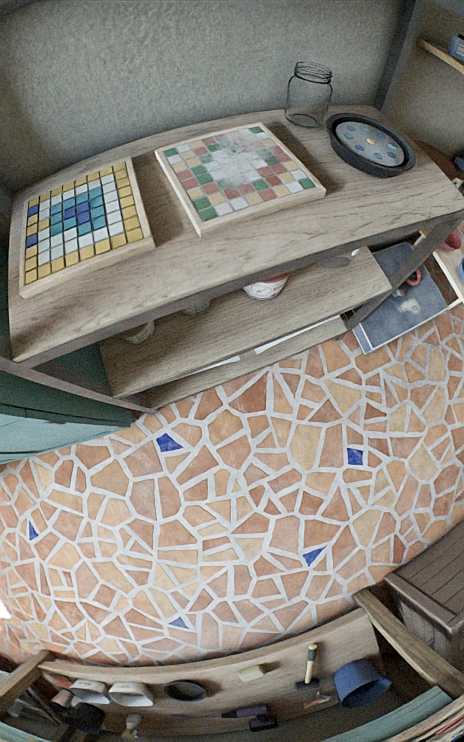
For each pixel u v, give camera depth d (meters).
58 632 0.747
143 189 0.410
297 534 0.965
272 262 0.357
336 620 0.706
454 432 1.052
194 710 0.459
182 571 0.922
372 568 0.867
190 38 0.314
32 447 0.836
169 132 0.464
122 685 0.509
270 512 1.007
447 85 0.455
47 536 0.962
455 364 1.168
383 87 0.447
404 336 1.234
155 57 0.330
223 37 0.324
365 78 0.446
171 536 0.982
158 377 0.694
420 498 0.963
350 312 1.228
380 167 0.378
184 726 0.386
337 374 1.192
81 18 0.221
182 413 1.162
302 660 0.587
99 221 0.371
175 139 0.454
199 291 0.358
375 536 0.927
